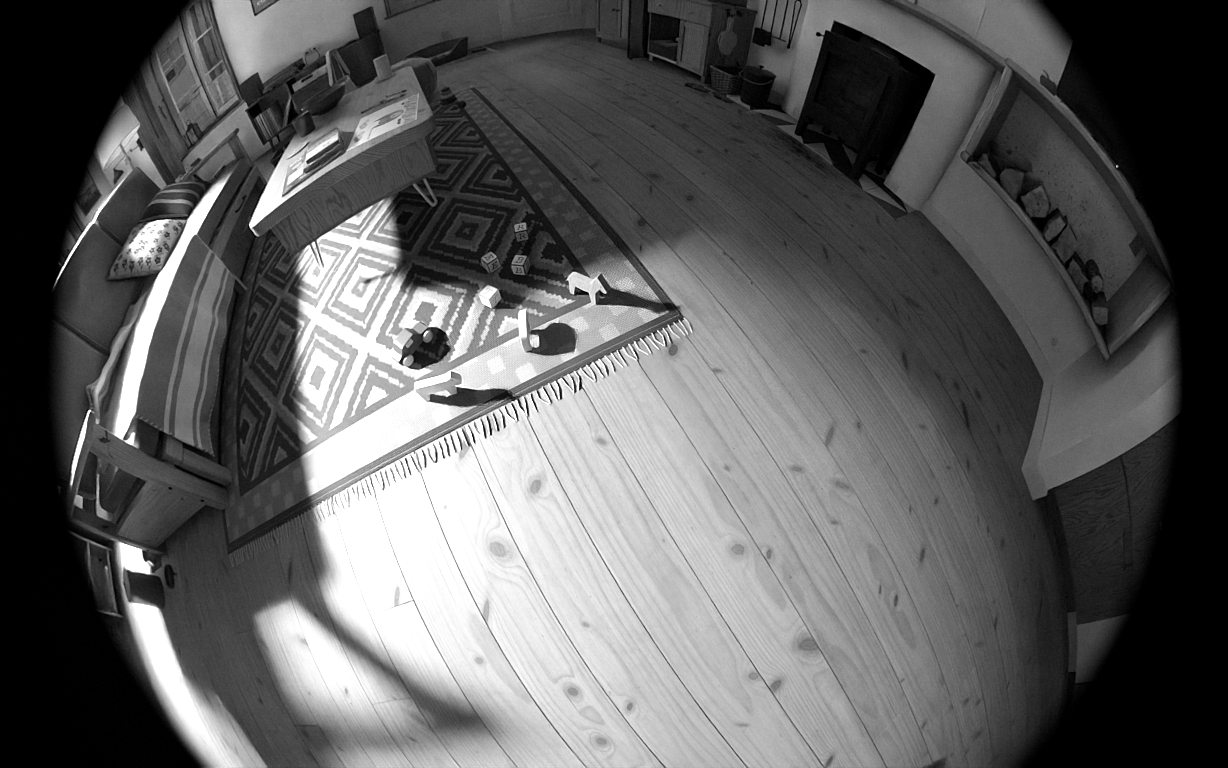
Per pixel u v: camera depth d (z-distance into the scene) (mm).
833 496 695
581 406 789
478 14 2202
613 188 1135
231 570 514
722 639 569
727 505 695
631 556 652
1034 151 470
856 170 1274
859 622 555
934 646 479
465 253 990
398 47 2076
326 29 1377
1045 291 718
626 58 1999
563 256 977
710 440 758
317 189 600
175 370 473
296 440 718
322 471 688
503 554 646
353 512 657
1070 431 475
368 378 805
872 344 877
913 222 1202
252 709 290
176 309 496
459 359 831
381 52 1989
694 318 895
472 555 641
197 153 1218
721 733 463
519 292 920
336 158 614
